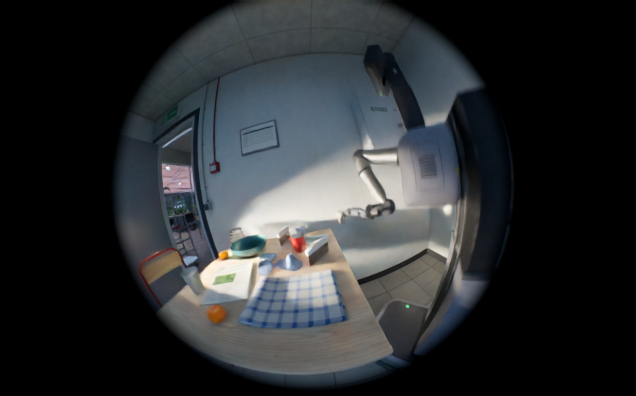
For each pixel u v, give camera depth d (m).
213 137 0.812
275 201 0.877
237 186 0.860
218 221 0.861
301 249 0.597
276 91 0.842
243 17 0.302
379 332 0.139
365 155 0.532
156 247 0.617
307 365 0.093
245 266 0.495
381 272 0.943
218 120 0.827
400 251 0.945
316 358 0.109
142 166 0.579
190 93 0.775
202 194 0.845
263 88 0.835
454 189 0.166
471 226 0.132
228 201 0.860
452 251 0.221
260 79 0.828
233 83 0.815
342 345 0.132
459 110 0.118
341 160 0.887
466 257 0.127
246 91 0.828
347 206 0.901
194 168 0.820
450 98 0.456
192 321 0.140
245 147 0.835
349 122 0.879
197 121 0.801
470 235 0.130
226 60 0.639
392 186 0.913
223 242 0.869
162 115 0.762
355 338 0.143
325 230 0.853
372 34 0.564
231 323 0.184
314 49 0.782
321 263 0.480
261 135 0.838
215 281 0.359
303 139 0.869
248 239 0.757
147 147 0.628
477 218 0.110
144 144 0.579
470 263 0.108
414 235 0.946
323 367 0.086
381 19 0.376
